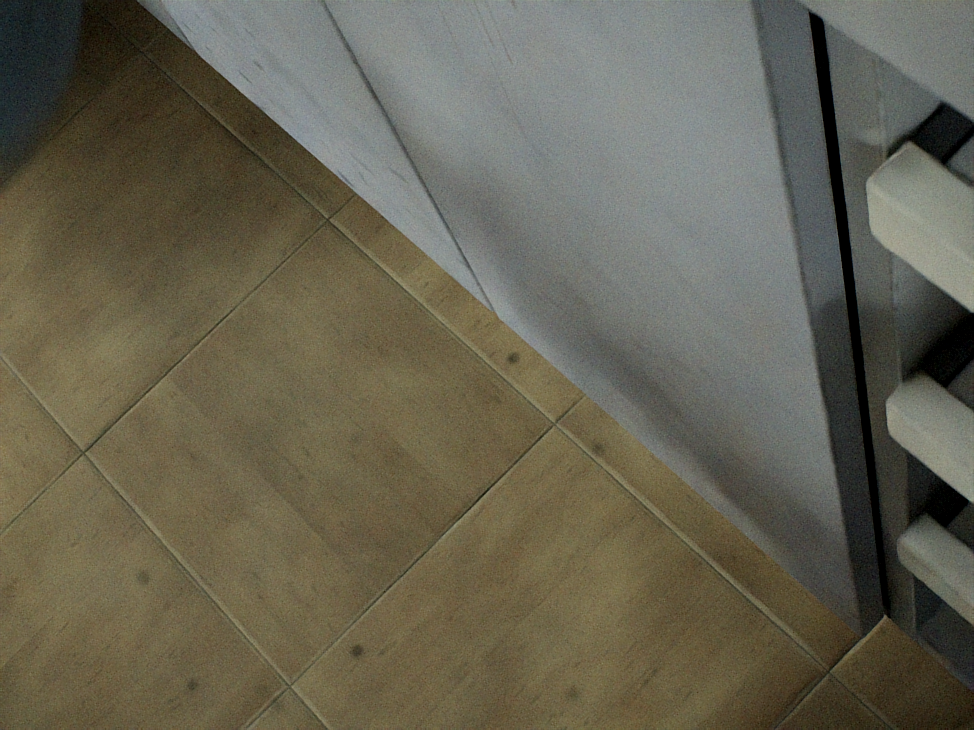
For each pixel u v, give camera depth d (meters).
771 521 0.823
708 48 0.424
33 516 1.172
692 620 1.024
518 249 0.802
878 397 0.600
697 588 1.032
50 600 1.142
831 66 0.420
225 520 1.133
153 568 1.132
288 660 1.080
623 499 1.068
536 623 1.049
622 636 1.031
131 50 1.325
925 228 0.420
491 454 1.103
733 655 1.009
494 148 0.685
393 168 0.896
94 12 1.352
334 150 1.002
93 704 1.102
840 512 0.695
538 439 1.100
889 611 0.862
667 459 0.918
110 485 1.167
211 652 1.096
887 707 0.973
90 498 1.166
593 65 0.506
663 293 0.650
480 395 1.123
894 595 0.822
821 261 0.506
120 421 1.186
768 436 0.693
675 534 1.050
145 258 1.238
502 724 1.028
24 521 1.172
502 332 1.138
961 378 0.556
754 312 0.572
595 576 1.051
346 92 0.837
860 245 0.500
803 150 0.449
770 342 0.585
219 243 1.227
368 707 1.054
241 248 1.220
